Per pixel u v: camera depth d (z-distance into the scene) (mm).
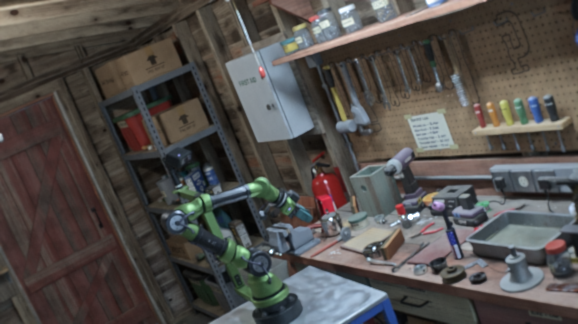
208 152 4660
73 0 3391
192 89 4567
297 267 2775
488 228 2030
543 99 1965
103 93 4814
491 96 2200
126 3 3539
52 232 4607
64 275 4624
